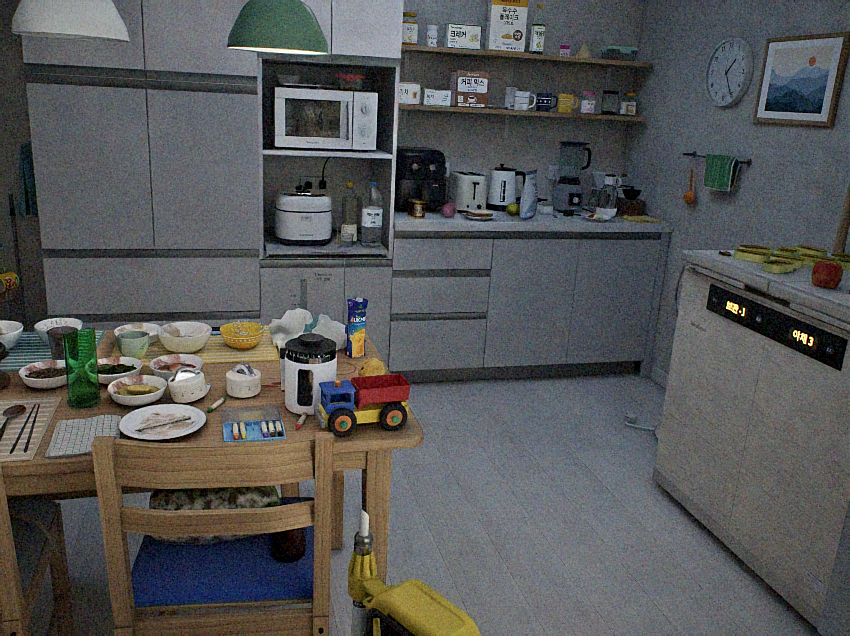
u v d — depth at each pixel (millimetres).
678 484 2731
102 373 1740
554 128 4137
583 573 2345
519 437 3267
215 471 1295
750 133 3259
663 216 3923
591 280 3817
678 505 2779
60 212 3088
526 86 4027
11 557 1375
